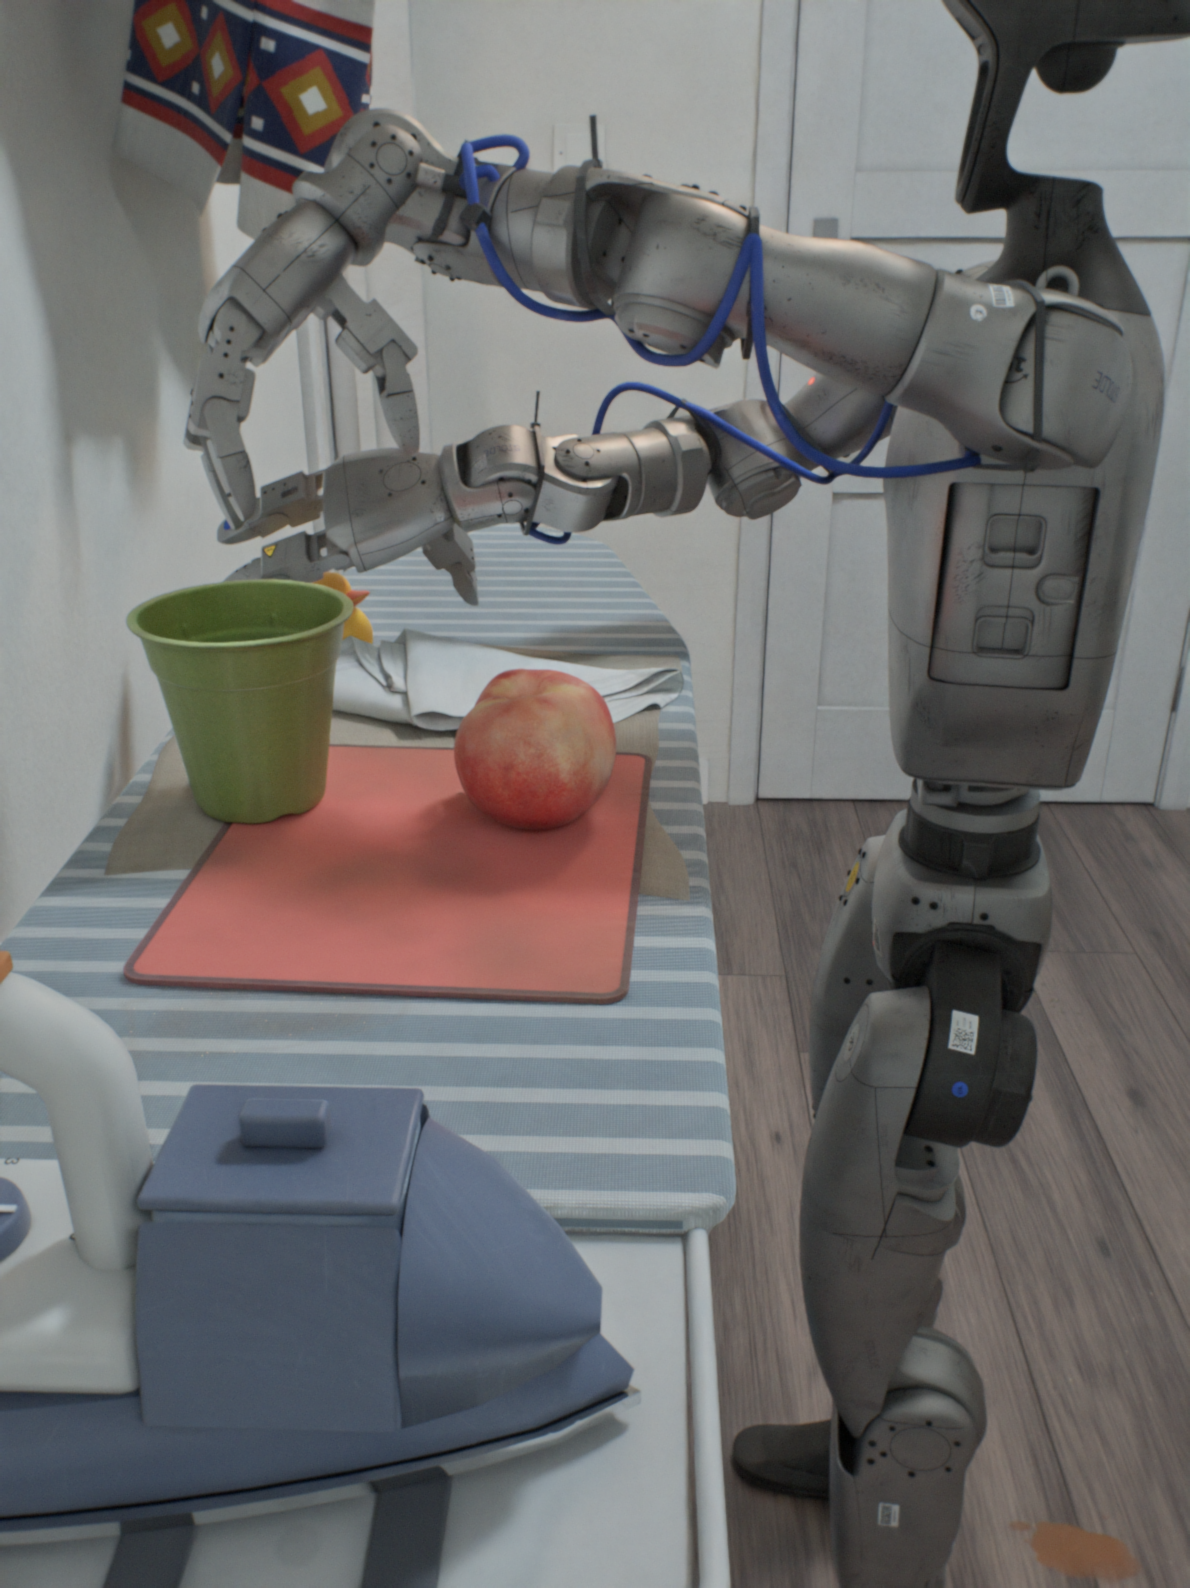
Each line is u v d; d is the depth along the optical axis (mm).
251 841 761
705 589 2664
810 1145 975
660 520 2611
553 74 2306
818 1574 1327
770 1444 1425
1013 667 832
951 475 789
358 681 936
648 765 850
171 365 1143
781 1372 1542
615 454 964
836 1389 1028
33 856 892
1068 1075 2023
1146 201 2357
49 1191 436
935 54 2289
